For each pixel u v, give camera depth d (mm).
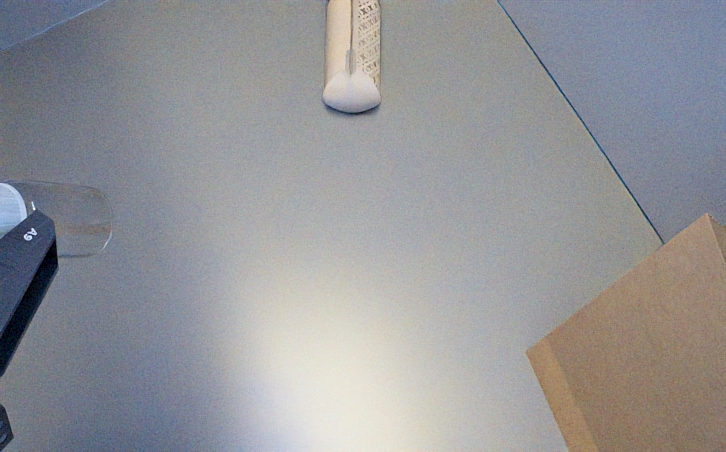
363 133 764
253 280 712
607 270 720
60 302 703
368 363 688
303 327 698
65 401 672
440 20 810
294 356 689
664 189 685
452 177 749
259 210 736
